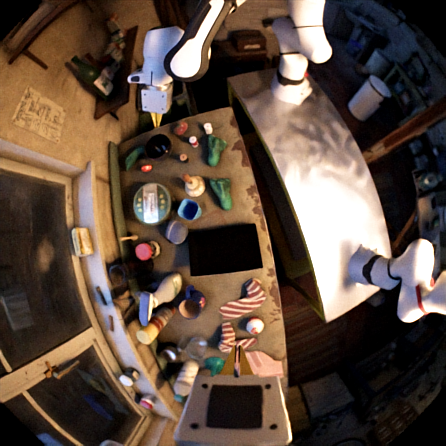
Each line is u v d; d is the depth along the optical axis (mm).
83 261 515
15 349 445
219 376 141
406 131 546
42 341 837
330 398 915
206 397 99
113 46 474
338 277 598
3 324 454
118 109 784
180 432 57
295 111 642
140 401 417
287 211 1194
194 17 167
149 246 605
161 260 686
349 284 589
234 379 123
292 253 1189
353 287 585
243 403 78
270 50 1138
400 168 1322
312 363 1382
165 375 607
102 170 631
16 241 930
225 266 583
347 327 1362
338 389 982
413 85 620
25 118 217
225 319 647
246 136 1348
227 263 585
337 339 1368
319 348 1387
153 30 214
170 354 600
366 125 1401
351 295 584
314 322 1417
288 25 282
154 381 535
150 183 633
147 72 326
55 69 267
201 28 191
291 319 1451
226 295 651
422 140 1098
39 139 294
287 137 643
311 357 1391
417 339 704
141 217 632
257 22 781
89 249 492
